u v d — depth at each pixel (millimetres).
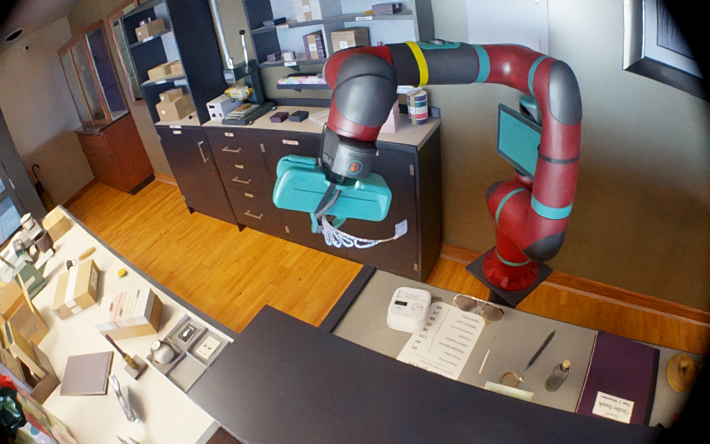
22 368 677
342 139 520
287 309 2060
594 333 685
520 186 882
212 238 2726
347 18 1366
